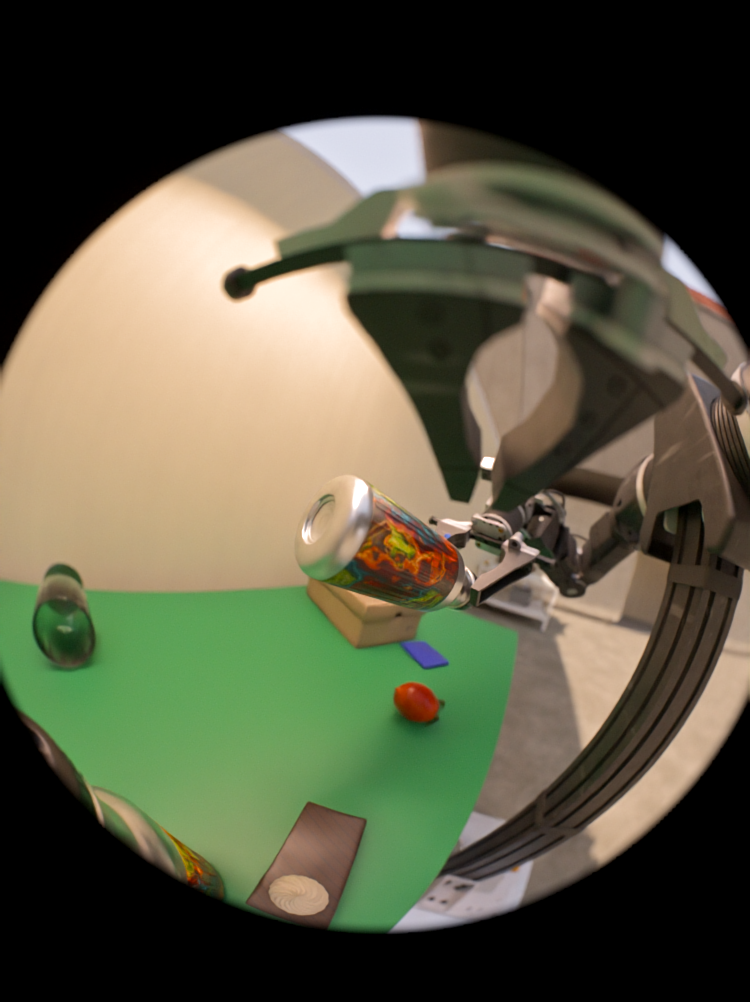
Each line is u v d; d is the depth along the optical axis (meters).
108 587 0.312
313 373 0.655
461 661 0.491
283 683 0.301
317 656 0.401
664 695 0.062
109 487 0.297
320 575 0.132
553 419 0.061
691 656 0.057
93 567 0.279
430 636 0.604
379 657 0.452
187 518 0.472
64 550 0.212
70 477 0.210
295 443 0.683
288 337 0.543
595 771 0.081
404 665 0.440
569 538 0.343
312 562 0.131
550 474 0.069
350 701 0.304
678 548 0.104
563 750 0.739
